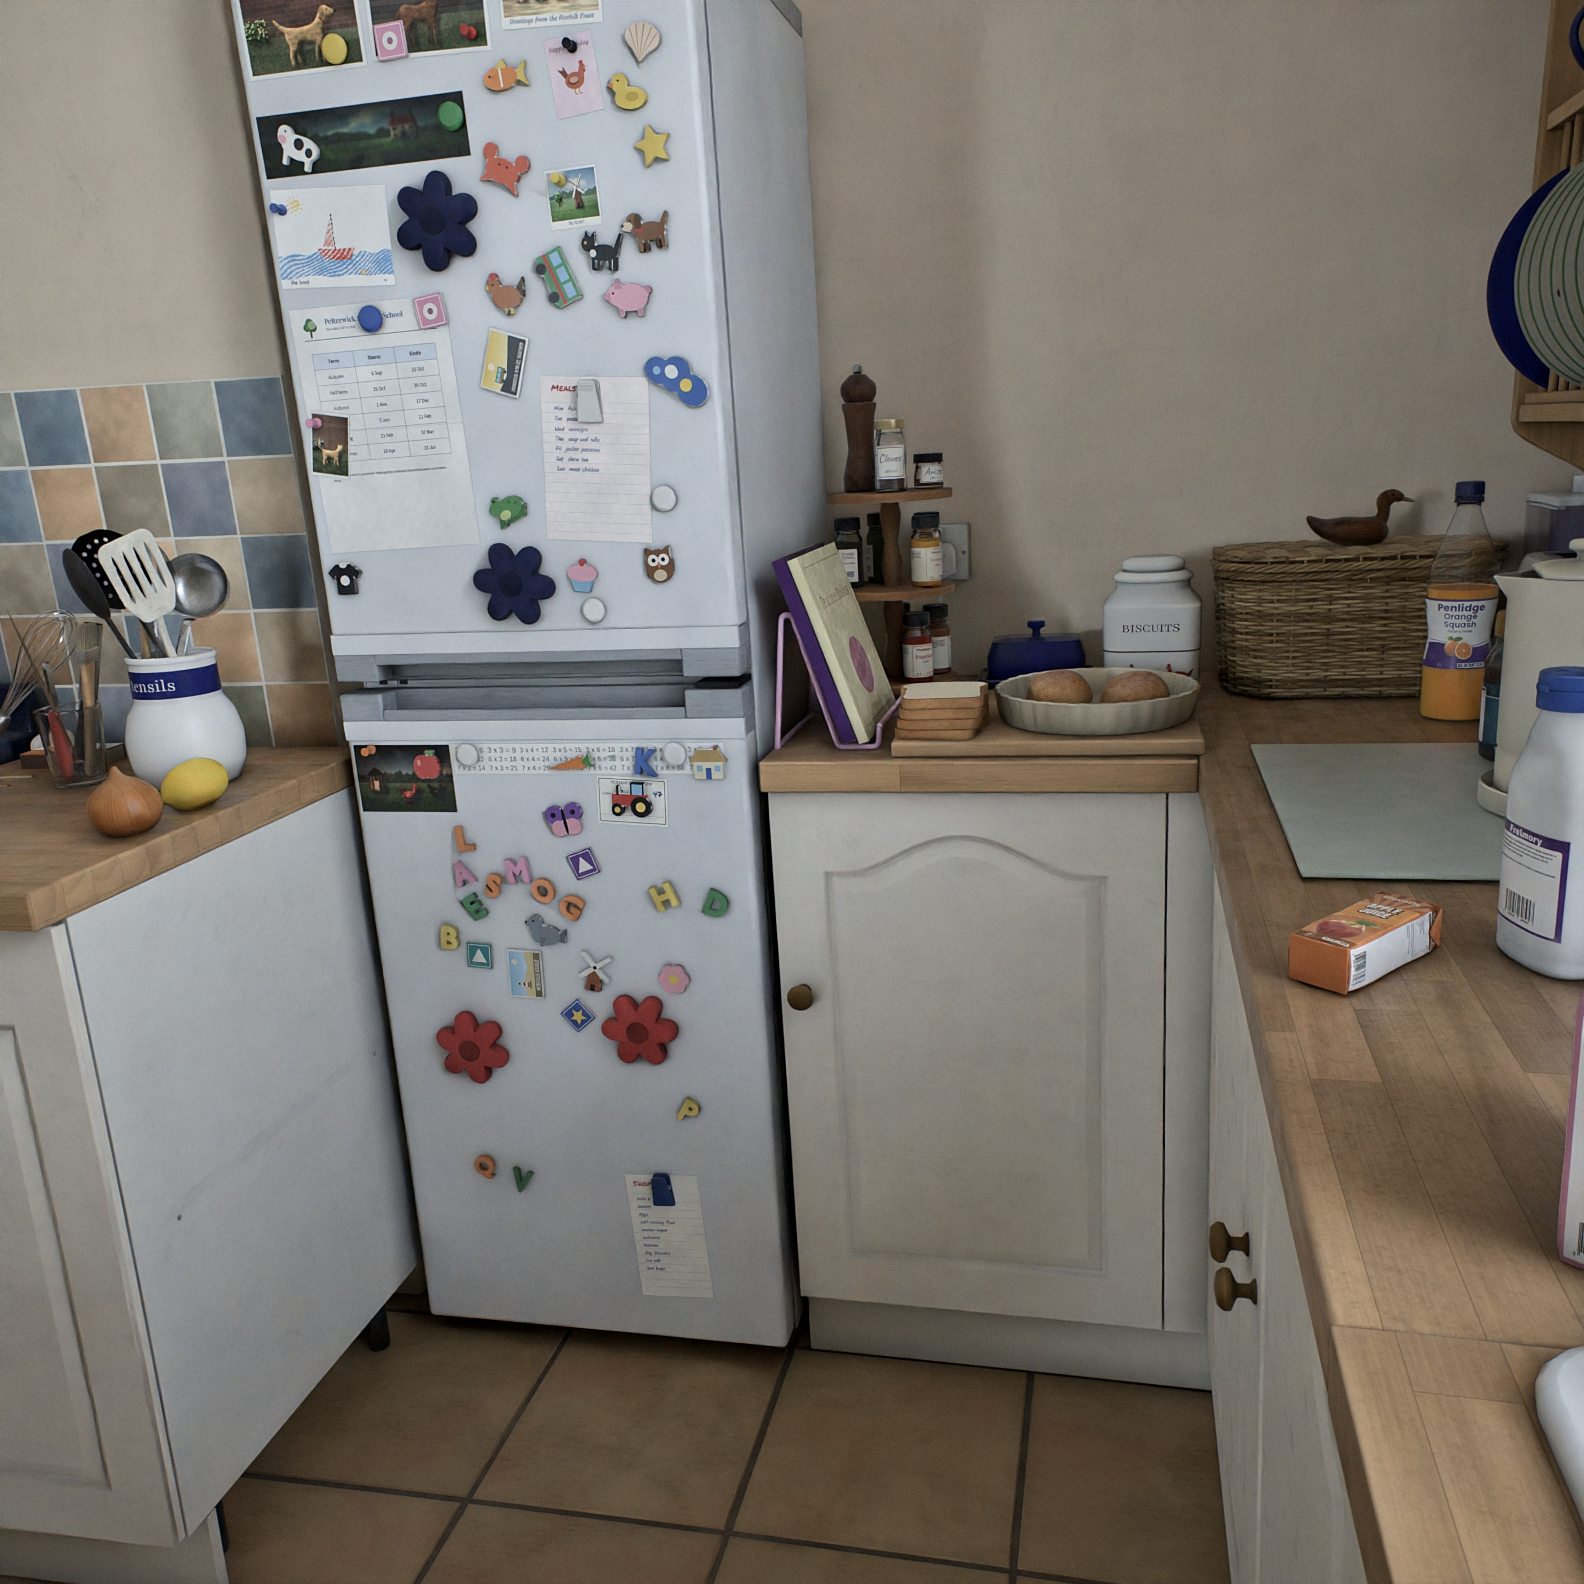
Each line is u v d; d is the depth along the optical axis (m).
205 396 1.818
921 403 2.098
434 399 1.641
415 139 1.564
